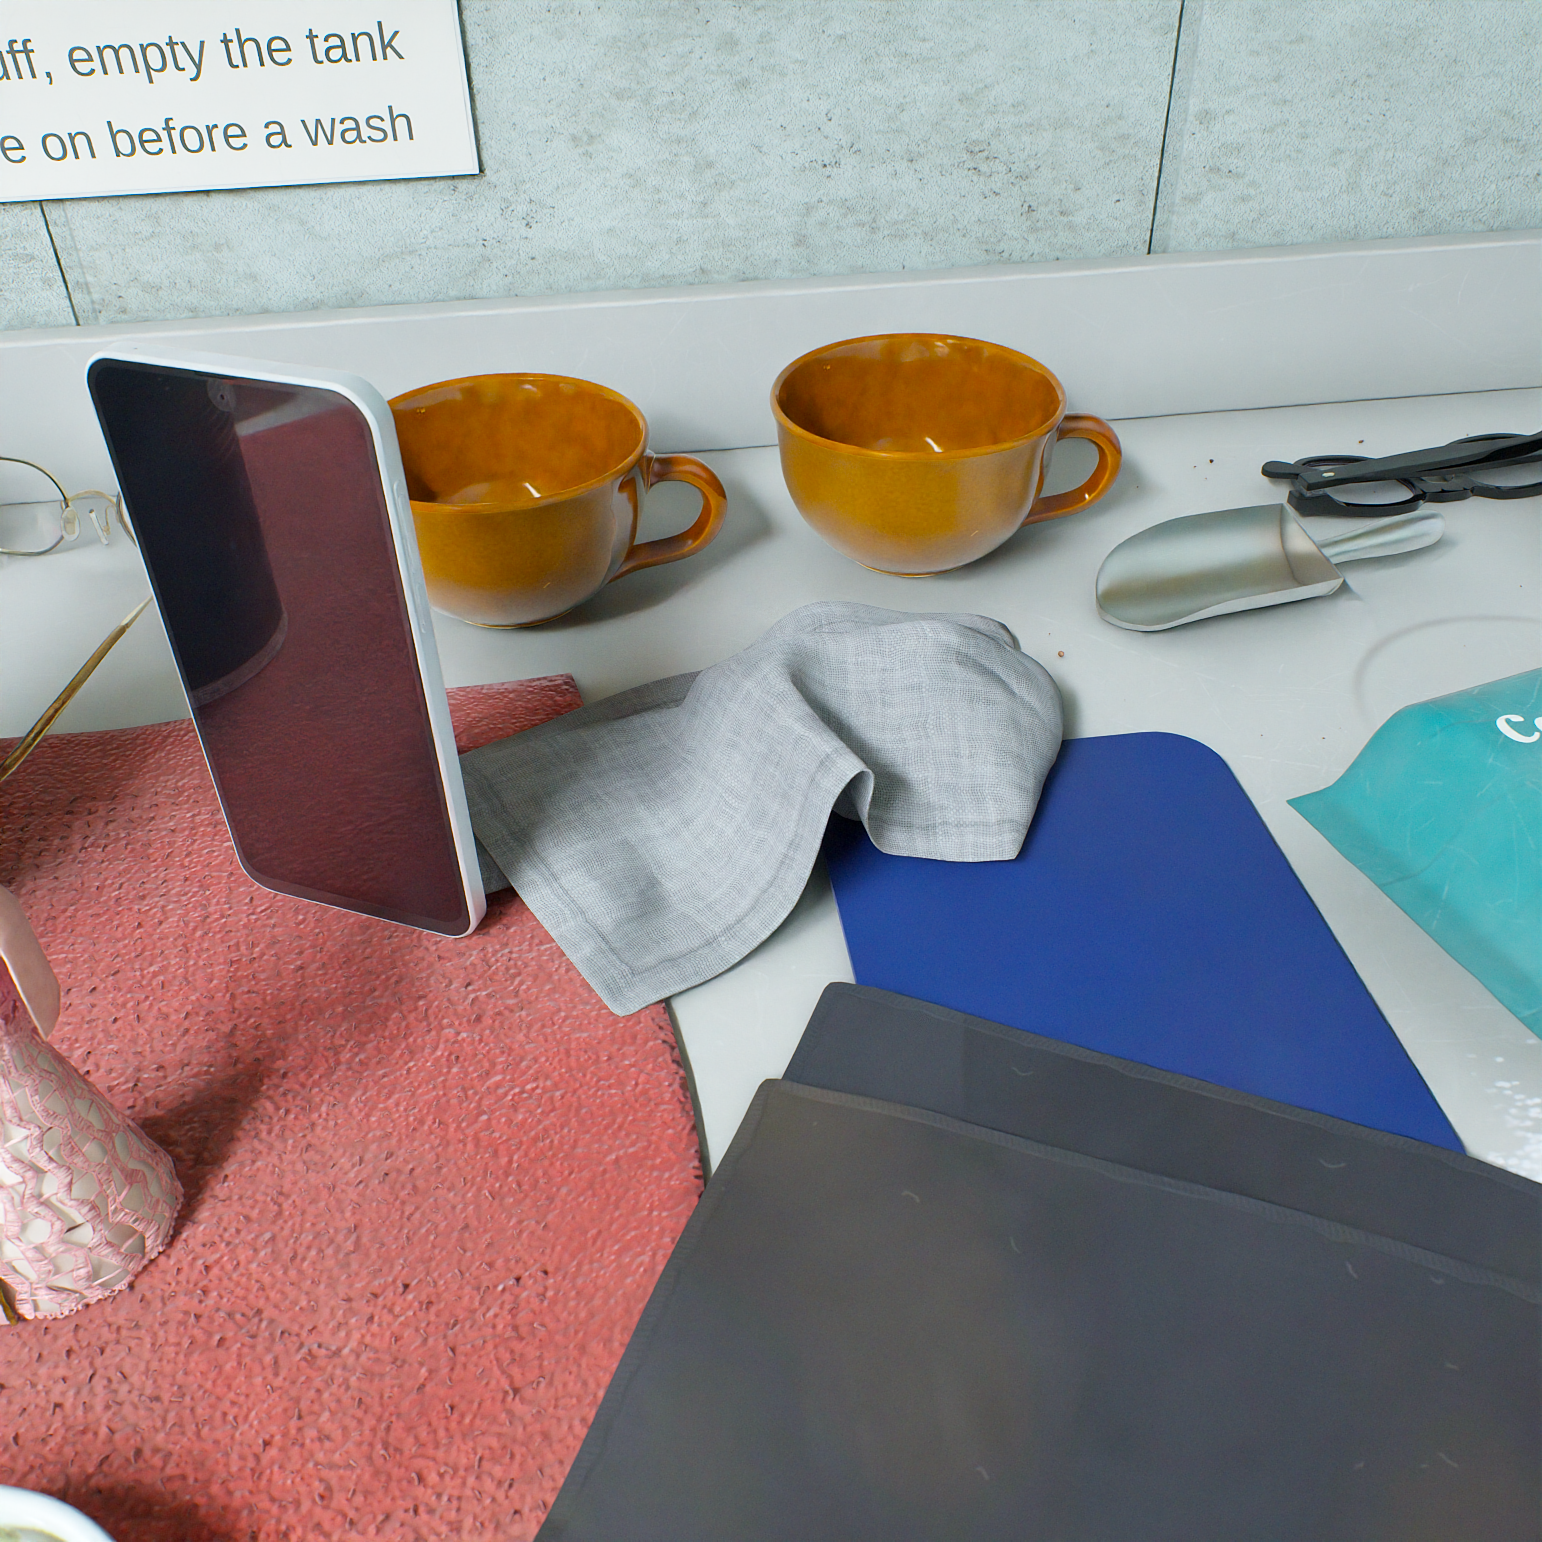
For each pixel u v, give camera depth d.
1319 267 0.645
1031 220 0.635
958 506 0.528
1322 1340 0.318
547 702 0.508
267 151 0.576
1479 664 0.520
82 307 0.607
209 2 0.543
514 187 0.600
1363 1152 0.353
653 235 0.618
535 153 0.593
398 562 0.342
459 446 0.579
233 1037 0.393
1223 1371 0.313
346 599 0.355
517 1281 0.332
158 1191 0.345
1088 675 0.520
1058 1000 0.395
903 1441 0.303
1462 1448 0.299
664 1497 0.292
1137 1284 0.327
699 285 0.629
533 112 0.584
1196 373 0.669
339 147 0.578
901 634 0.459
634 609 0.560
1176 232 0.646
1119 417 0.677
